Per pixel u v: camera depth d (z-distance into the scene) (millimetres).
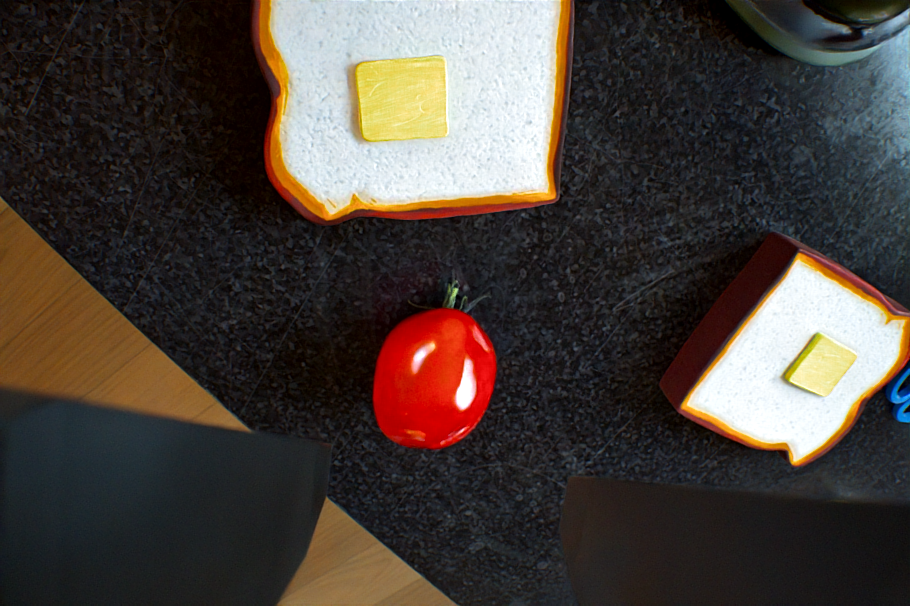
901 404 404
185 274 298
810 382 351
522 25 250
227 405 332
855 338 346
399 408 280
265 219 293
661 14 279
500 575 419
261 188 286
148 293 299
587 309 339
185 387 1168
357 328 324
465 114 262
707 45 288
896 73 307
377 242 306
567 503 112
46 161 265
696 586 68
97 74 254
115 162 271
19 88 251
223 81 264
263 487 77
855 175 329
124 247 288
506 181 277
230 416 1209
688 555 71
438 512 386
